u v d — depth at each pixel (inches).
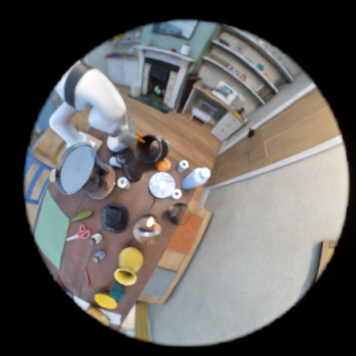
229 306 7.49
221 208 33.23
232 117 50.57
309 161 9.23
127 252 10.27
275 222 13.05
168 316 11.77
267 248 11.42
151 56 24.89
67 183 5.69
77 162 6.72
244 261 13.72
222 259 18.81
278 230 11.52
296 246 6.59
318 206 5.60
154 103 59.56
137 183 16.99
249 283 9.13
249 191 25.02
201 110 66.11
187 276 23.27
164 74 37.87
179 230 27.81
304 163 10.51
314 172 7.76
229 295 9.75
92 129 14.31
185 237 27.87
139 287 10.89
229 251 18.90
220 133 67.25
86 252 8.88
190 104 63.13
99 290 6.50
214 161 66.67
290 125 15.93
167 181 15.70
